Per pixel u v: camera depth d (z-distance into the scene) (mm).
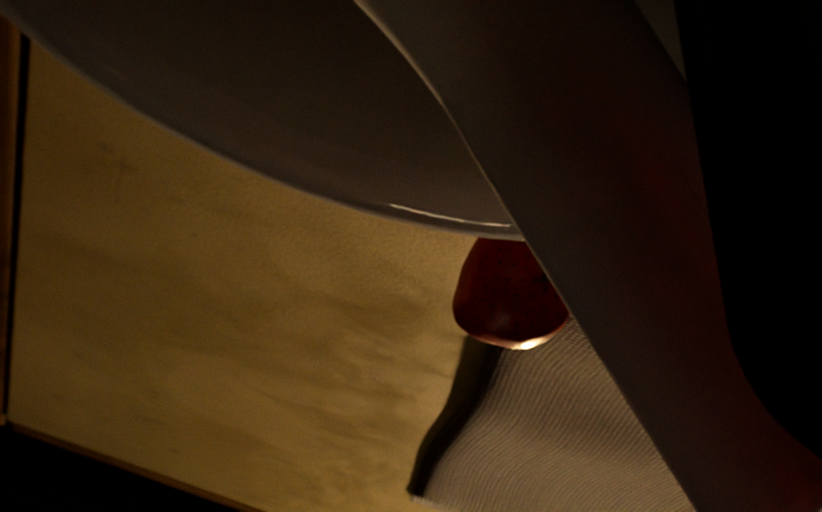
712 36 68
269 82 191
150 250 402
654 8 176
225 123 188
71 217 396
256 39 191
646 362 147
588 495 492
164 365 495
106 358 506
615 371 152
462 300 316
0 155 372
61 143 354
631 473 452
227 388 500
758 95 63
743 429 145
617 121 144
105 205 382
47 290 457
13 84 334
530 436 442
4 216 410
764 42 65
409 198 191
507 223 187
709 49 68
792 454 144
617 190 144
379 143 192
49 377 548
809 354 55
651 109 146
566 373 392
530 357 387
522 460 473
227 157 191
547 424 429
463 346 403
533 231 151
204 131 188
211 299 424
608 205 145
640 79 146
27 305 476
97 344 494
